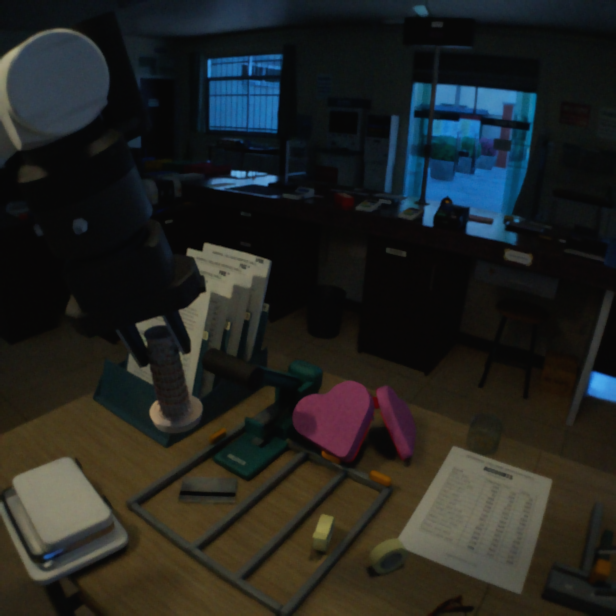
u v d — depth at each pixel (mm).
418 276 2531
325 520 673
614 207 5586
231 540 691
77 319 375
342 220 2650
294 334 3126
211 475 824
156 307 385
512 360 2921
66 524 597
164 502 752
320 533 650
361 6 5612
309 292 3122
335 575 640
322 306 2984
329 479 833
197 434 930
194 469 835
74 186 298
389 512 762
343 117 7126
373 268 2675
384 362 2834
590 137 5498
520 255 2146
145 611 557
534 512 751
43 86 243
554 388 2535
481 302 2947
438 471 860
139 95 330
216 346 980
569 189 5872
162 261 369
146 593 584
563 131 5680
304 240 3340
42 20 5857
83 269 352
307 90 7677
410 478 841
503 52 5779
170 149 9703
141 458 849
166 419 459
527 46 5569
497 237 2256
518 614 566
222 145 8505
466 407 2415
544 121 5783
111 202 319
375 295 2719
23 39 6263
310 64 7490
